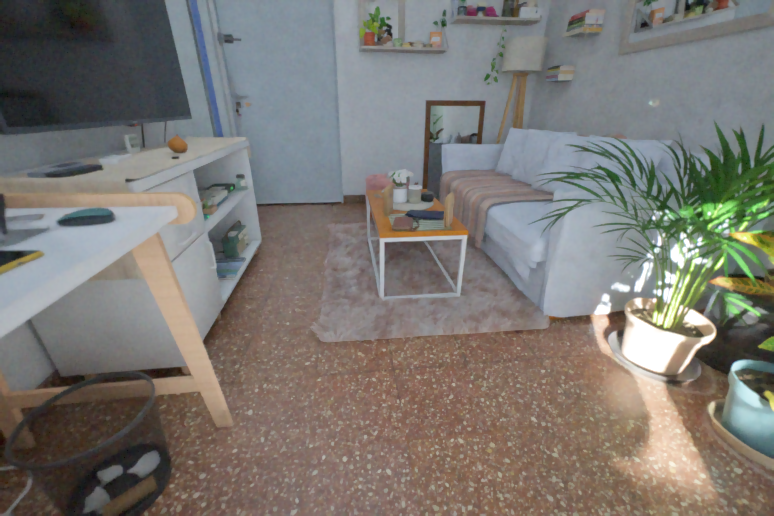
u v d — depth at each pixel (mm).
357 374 1294
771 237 1036
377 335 1488
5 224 550
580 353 1420
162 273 843
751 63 1581
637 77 2161
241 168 2115
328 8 2833
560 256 1471
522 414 1137
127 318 1126
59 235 598
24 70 908
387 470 959
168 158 1326
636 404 1184
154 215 709
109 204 761
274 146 3230
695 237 1481
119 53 1288
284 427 1082
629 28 2173
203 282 1384
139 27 1425
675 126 1929
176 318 900
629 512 875
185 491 908
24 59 911
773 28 1505
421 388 1233
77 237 590
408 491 909
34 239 580
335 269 2046
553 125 3015
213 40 2774
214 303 1486
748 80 1593
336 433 1064
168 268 839
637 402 1192
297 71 2995
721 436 1073
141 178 997
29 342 1102
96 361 1181
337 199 3519
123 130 1600
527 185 2377
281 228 2803
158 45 1563
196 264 1327
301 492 905
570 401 1190
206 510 867
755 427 994
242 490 909
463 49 3079
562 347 1453
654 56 2045
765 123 1536
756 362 1094
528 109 3369
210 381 1001
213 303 1475
